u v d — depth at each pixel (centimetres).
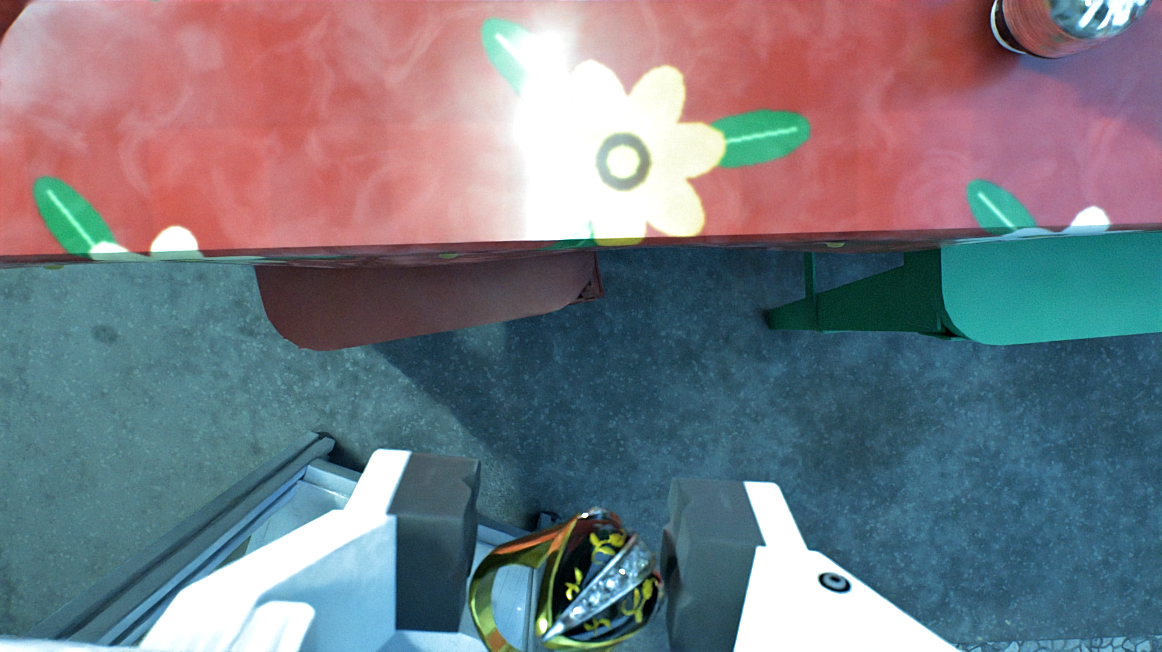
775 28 31.3
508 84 31.2
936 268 63.5
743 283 106.6
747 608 9.3
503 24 31.0
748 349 107.6
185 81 30.9
